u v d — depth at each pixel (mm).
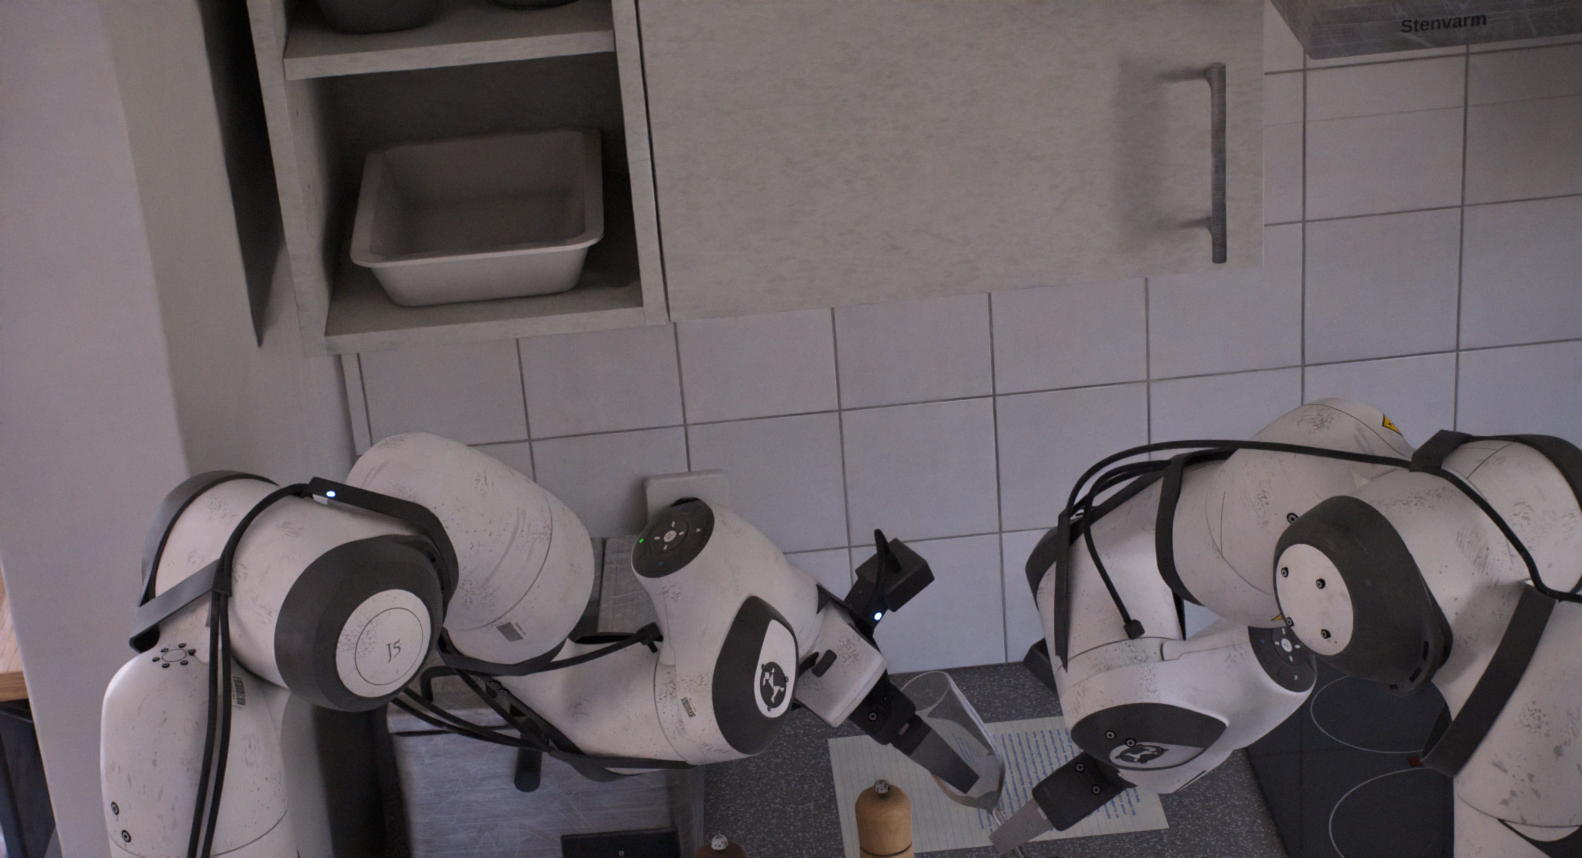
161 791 1760
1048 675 2256
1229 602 1897
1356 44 2233
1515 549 1707
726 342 2825
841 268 2446
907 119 2393
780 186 2411
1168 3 2366
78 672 2145
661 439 2865
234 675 1777
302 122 2441
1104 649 2083
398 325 2451
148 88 2075
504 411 2841
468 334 2449
